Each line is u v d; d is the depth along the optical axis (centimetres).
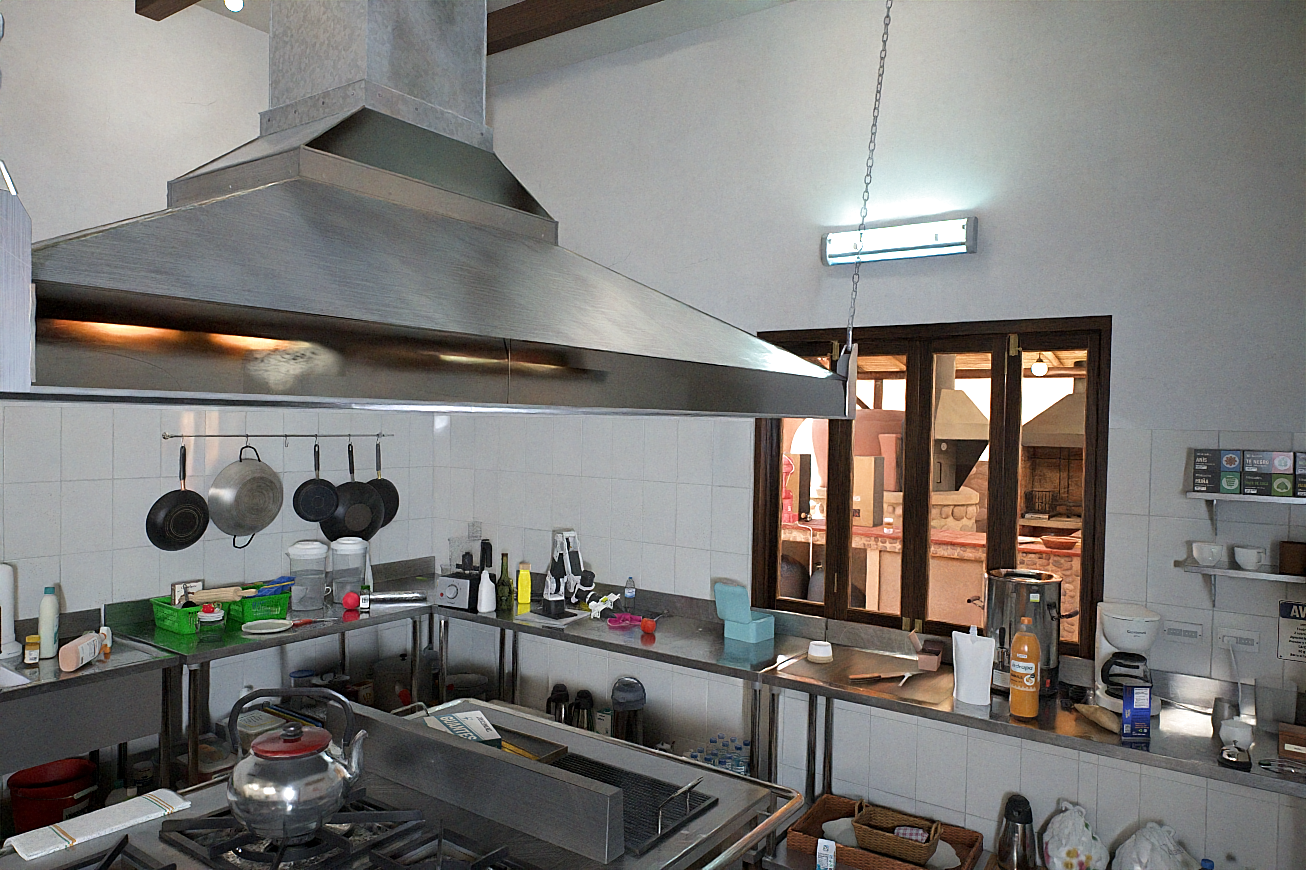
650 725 433.8
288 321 95.0
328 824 209.4
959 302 346.8
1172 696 302.1
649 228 432.8
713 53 411.1
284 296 97.9
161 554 396.4
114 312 80.5
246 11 407.9
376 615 407.9
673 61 424.1
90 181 368.6
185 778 358.3
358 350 102.0
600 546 451.3
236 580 425.8
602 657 450.9
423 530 519.7
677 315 193.3
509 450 488.1
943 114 350.0
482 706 289.9
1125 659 290.2
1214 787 298.5
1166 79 305.7
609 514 447.8
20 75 347.0
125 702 321.1
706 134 413.6
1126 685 264.4
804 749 386.1
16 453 349.3
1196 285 300.9
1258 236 290.8
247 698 192.2
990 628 312.5
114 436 378.8
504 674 481.9
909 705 295.0
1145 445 309.7
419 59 175.0
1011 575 316.9
